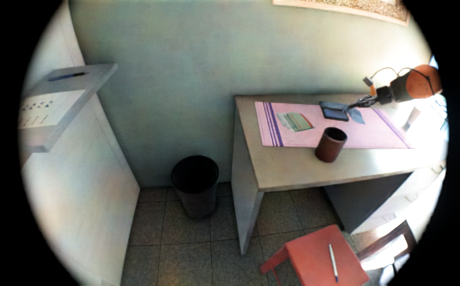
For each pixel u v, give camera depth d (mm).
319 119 807
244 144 782
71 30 634
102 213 827
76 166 676
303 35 798
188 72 848
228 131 1107
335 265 624
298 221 1209
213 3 681
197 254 1035
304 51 847
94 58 744
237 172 1042
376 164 616
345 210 1091
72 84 463
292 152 650
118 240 943
